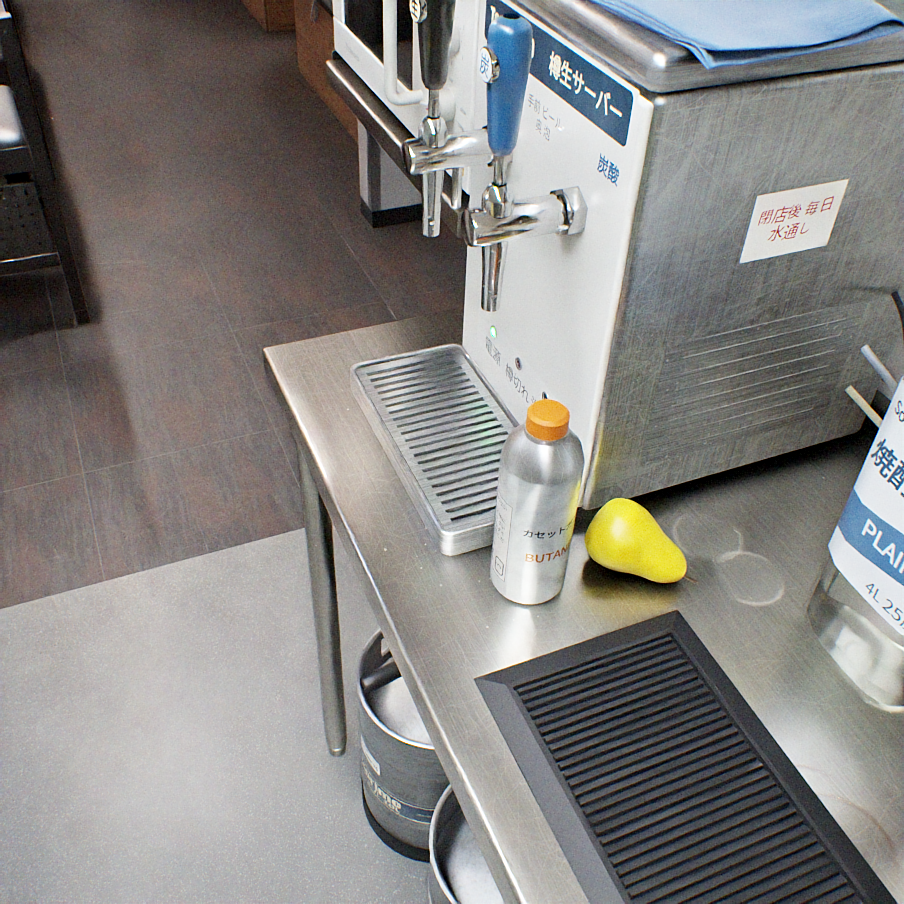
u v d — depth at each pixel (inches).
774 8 26.99
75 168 131.62
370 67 46.68
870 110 28.77
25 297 107.13
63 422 91.18
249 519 82.34
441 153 32.87
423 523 36.25
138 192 126.92
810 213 30.54
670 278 29.94
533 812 27.65
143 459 87.63
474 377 41.31
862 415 39.35
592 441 33.78
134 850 60.26
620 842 26.89
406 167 33.17
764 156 28.27
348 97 49.60
